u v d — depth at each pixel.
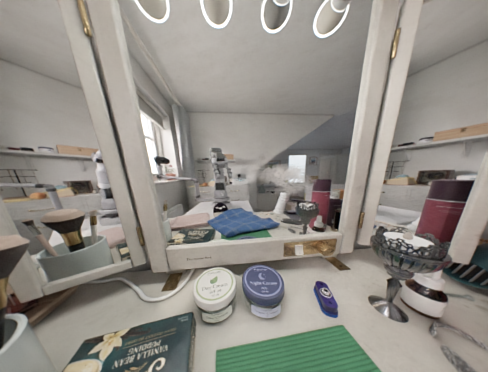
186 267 0.223
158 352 0.119
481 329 0.150
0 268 0.102
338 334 0.148
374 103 0.194
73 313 0.182
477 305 0.176
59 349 0.143
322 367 0.123
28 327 0.105
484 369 0.120
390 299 0.170
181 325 0.141
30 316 0.175
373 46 0.178
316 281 0.205
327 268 0.253
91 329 0.162
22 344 0.098
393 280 0.165
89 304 0.194
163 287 0.218
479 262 0.190
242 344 0.143
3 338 0.105
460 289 0.200
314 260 0.277
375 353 0.133
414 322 0.159
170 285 0.220
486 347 0.132
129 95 0.159
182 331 0.135
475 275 0.197
